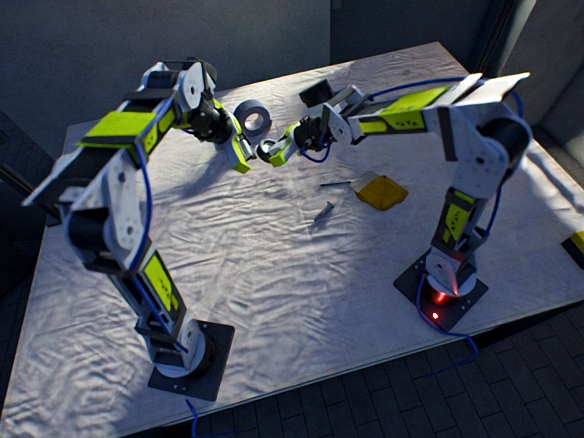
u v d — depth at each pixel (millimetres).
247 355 654
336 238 785
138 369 657
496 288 685
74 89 1198
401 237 771
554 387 1329
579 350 1396
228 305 715
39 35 1033
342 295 705
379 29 1523
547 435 1245
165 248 811
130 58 1159
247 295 724
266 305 708
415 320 663
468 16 1586
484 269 711
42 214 1464
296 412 1358
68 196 316
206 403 612
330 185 877
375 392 1374
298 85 1136
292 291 720
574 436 1237
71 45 1079
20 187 771
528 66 1688
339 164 916
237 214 850
